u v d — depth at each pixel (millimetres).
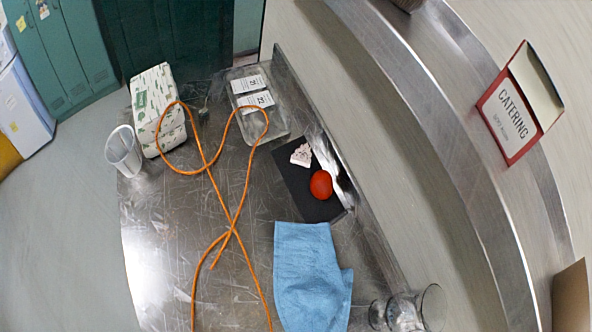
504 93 103
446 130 119
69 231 815
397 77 145
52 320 475
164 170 448
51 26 556
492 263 98
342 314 416
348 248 495
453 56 173
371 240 499
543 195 135
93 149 1136
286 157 560
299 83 621
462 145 110
